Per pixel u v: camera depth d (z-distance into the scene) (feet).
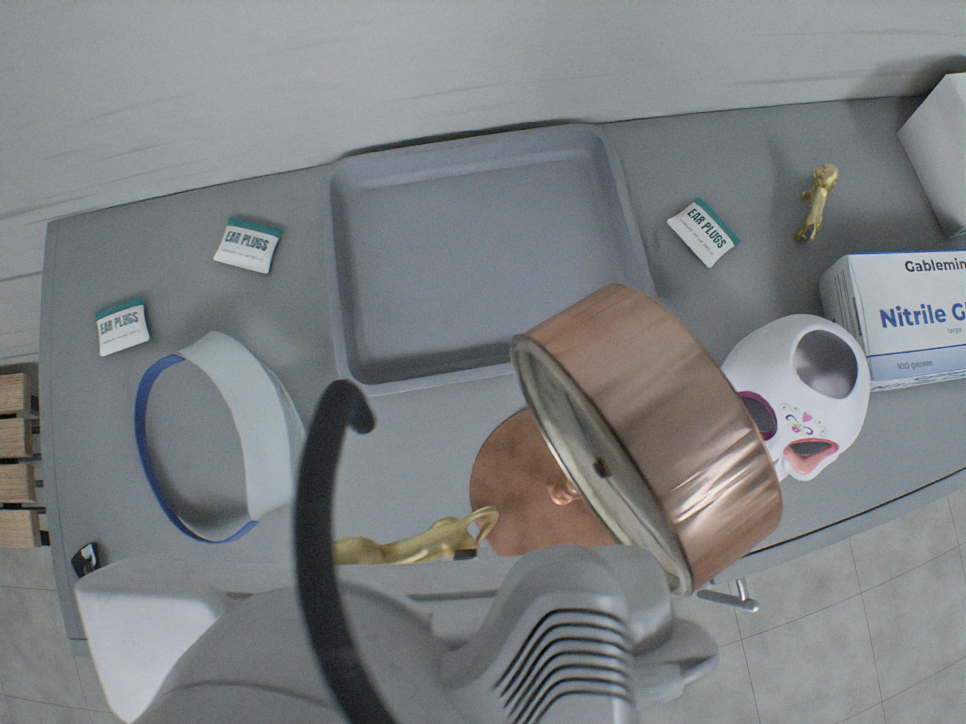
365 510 1.685
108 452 1.626
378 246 1.983
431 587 0.636
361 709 0.245
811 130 2.344
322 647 0.257
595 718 0.401
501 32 1.730
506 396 1.859
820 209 2.088
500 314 1.942
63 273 1.820
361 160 1.991
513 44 1.787
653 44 1.916
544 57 1.870
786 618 4.174
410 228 2.017
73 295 1.798
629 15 1.774
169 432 1.686
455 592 0.622
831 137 2.344
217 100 1.660
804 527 1.782
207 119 1.718
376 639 0.397
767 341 1.609
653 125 2.269
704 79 2.139
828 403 1.498
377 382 1.794
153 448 1.658
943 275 1.921
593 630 0.413
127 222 1.922
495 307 1.948
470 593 0.623
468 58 1.797
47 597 3.489
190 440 1.688
